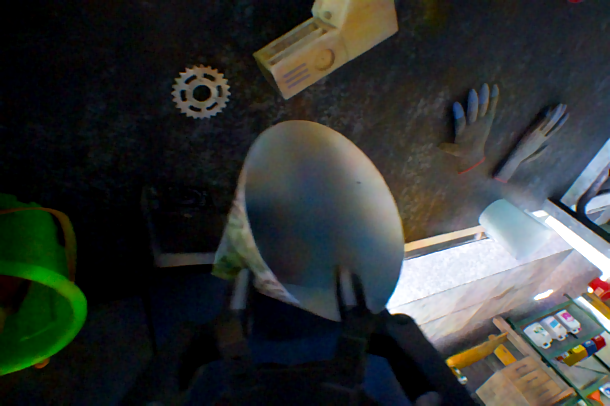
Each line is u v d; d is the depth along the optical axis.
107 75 0.406
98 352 0.516
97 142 0.449
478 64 0.635
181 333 0.166
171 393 0.150
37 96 0.391
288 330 0.591
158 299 0.596
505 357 4.178
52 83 0.389
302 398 0.136
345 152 0.273
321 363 0.151
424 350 0.153
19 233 0.392
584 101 0.859
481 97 0.675
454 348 4.225
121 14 0.375
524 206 1.104
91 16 0.366
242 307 0.182
